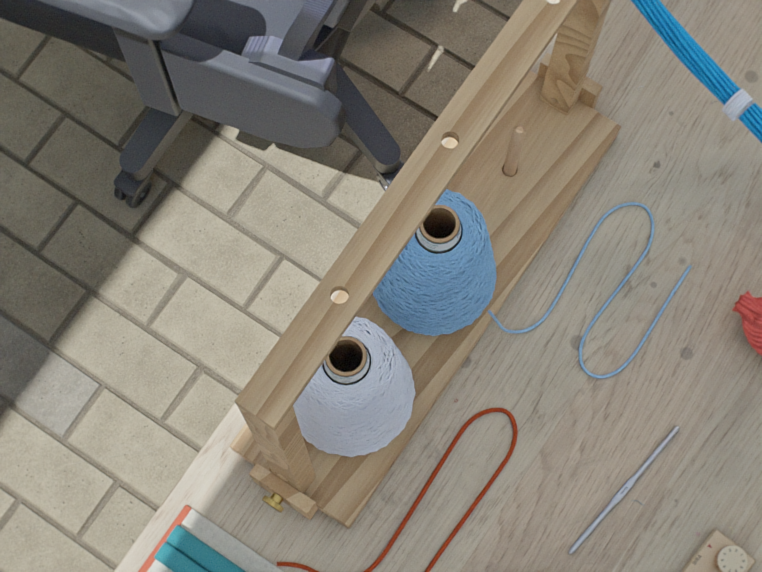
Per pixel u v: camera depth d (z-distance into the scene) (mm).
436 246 1134
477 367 1295
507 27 977
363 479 1245
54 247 2108
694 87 1369
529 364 1296
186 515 1255
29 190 2132
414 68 2186
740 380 1292
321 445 1219
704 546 1241
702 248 1326
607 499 1263
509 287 1292
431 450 1274
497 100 963
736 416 1283
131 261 2102
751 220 1333
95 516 2006
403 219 940
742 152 1352
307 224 2118
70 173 2139
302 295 2089
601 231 1330
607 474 1269
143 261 2102
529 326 1305
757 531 1255
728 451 1274
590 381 1291
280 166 2142
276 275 2097
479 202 1314
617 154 1351
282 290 2091
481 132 956
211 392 2050
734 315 1308
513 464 1271
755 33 1385
